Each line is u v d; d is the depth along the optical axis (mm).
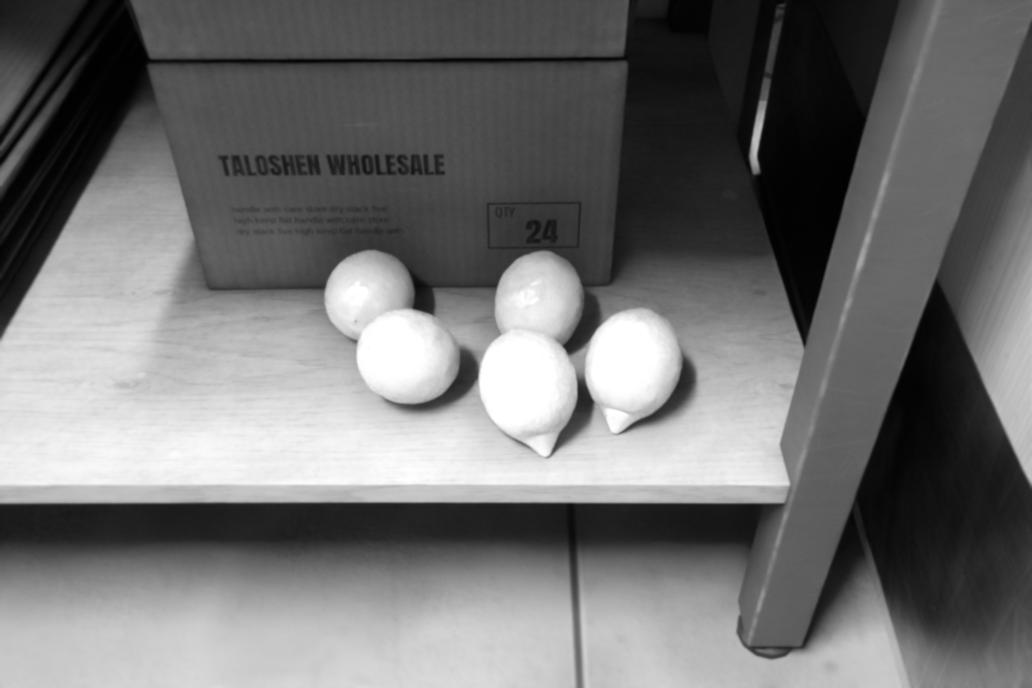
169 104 625
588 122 638
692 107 930
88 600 748
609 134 644
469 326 698
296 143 646
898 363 517
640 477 595
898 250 467
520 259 656
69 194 821
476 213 684
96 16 908
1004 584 533
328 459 606
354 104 627
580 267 717
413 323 603
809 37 958
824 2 914
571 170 662
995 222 556
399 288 655
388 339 595
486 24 590
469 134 643
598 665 707
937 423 626
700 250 764
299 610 741
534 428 586
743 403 641
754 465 602
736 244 770
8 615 739
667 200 815
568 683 697
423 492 597
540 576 763
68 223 790
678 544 785
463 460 605
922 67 405
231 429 624
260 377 659
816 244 912
